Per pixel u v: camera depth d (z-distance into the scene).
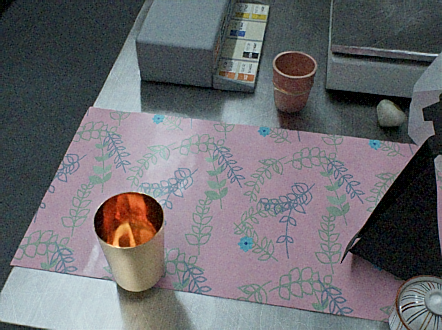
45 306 0.651
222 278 0.677
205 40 0.880
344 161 0.814
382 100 0.863
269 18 1.079
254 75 0.931
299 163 0.810
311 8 1.105
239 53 0.975
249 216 0.743
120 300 0.657
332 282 0.674
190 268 0.686
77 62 2.458
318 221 0.737
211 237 0.719
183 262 0.692
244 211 0.748
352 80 0.886
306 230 0.727
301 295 0.661
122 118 0.875
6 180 1.976
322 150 0.829
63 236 0.718
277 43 1.021
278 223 0.735
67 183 0.781
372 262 0.656
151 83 0.939
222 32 0.954
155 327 0.633
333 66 0.873
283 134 0.852
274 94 0.880
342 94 0.921
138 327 0.633
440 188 0.779
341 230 0.727
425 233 0.608
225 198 0.764
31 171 2.006
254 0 1.086
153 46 0.883
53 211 0.746
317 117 0.882
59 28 2.642
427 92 0.742
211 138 0.845
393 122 0.841
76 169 0.800
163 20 0.919
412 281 0.609
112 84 0.936
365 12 0.908
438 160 0.792
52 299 0.657
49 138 2.125
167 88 0.930
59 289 0.666
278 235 0.721
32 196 1.925
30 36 2.595
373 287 0.669
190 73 0.912
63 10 2.752
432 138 0.424
